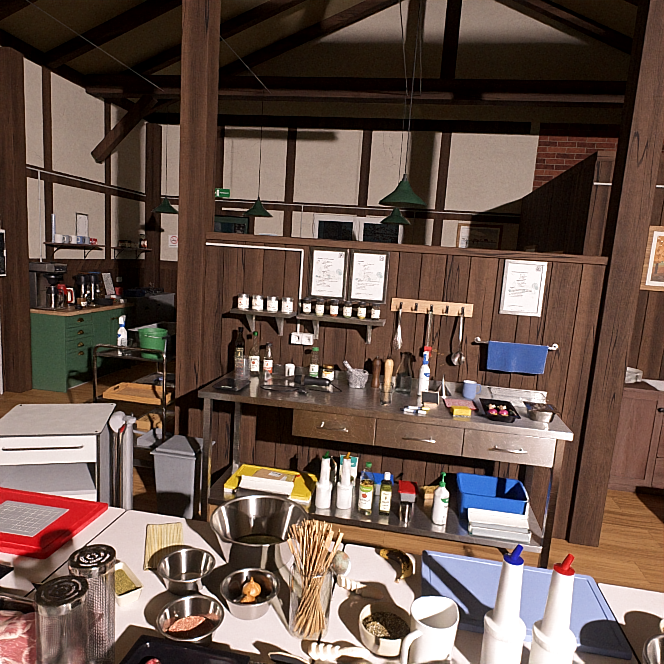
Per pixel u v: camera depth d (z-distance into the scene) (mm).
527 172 7083
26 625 1138
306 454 3455
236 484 3069
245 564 1492
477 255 3074
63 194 6104
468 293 3126
